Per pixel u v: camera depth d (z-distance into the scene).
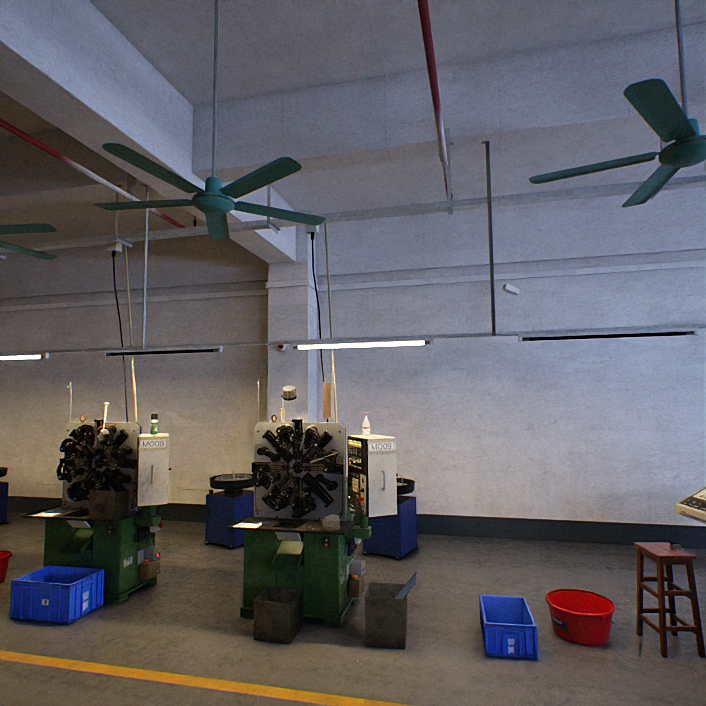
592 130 3.879
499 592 4.728
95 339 8.299
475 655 3.577
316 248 7.430
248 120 4.432
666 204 6.352
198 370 7.800
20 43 2.828
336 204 6.913
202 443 7.679
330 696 3.102
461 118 3.977
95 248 8.368
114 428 4.932
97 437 4.701
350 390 7.197
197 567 5.525
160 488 4.483
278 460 4.512
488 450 6.679
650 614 4.218
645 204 6.410
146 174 4.332
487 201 4.008
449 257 6.949
